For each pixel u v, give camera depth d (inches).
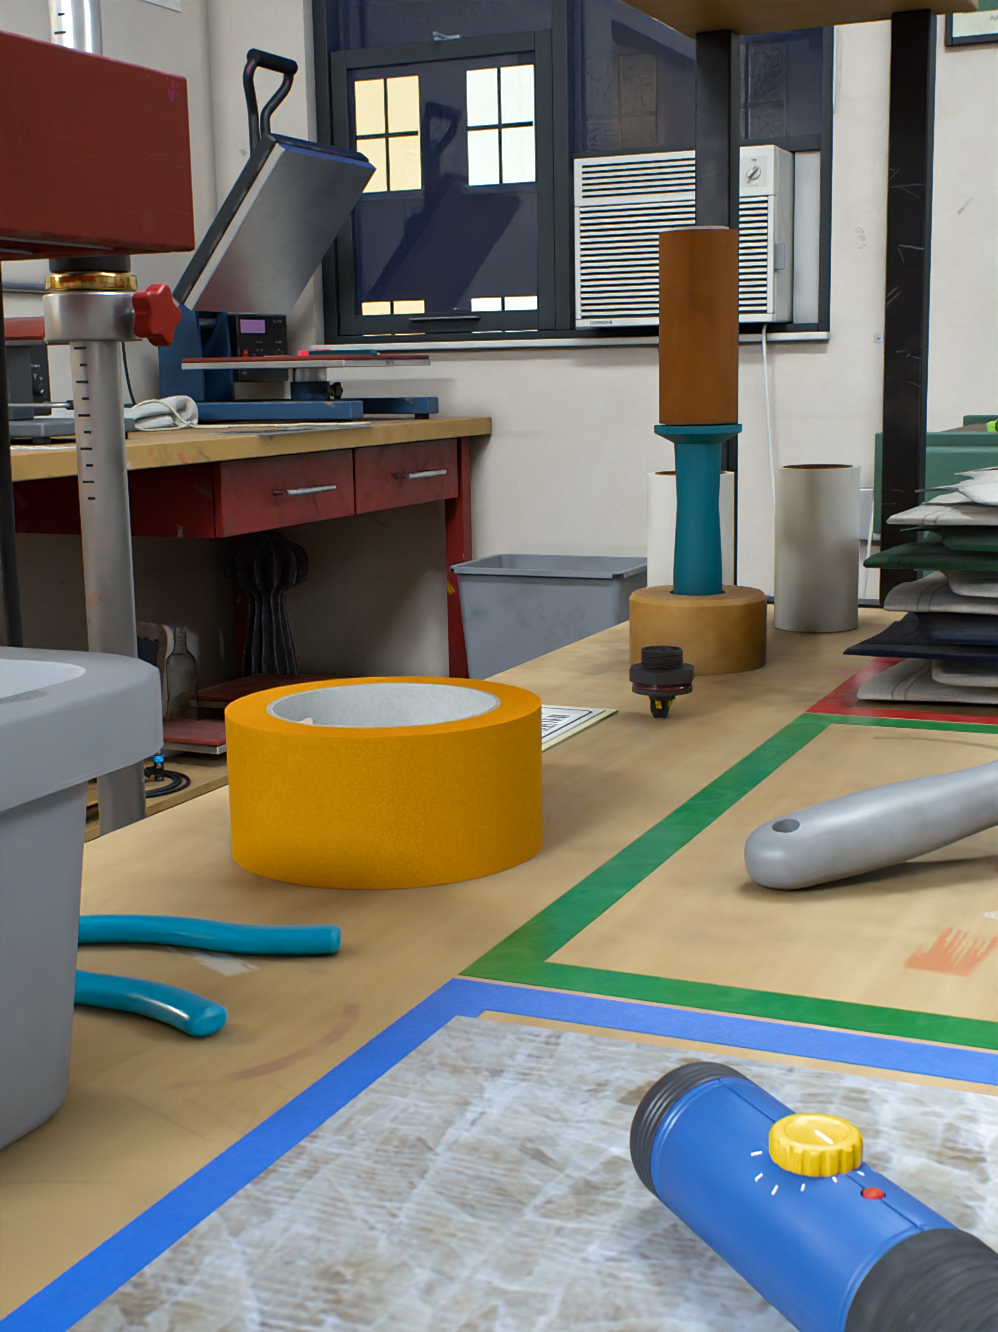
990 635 31.88
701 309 35.58
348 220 154.52
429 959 19.05
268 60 136.39
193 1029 16.80
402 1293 12.09
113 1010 17.71
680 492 36.83
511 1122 14.79
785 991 17.88
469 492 150.14
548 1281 12.21
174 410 130.22
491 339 150.45
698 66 45.07
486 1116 14.92
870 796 21.69
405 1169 13.96
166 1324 11.76
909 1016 17.12
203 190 155.48
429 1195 13.51
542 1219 13.10
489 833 22.07
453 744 21.57
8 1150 14.55
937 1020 17.01
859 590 139.28
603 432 145.98
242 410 135.70
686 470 36.59
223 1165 14.18
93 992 17.63
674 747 29.40
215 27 154.63
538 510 149.62
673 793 26.24
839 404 137.45
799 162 138.29
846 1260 10.58
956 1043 16.43
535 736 22.83
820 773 27.34
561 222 146.05
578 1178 13.75
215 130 156.38
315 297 155.38
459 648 151.48
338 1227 13.04
